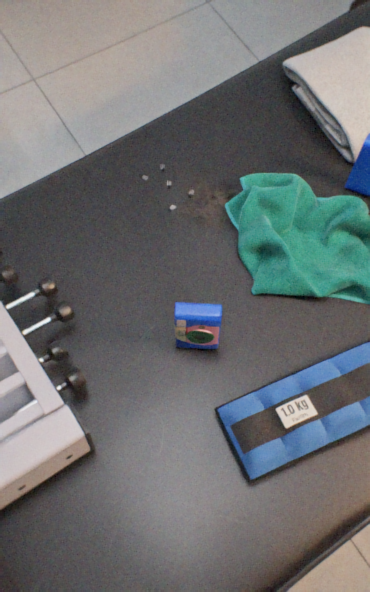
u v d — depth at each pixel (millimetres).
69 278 856
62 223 898
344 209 852
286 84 1014
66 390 782
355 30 1021
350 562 1167
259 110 991
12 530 708
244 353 803
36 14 1837
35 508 718
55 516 714
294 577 695
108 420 764
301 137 966
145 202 913
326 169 937
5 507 719
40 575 687
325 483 728
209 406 770
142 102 1690
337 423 725
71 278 856
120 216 903
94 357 802
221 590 679
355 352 763
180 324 727
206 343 783
